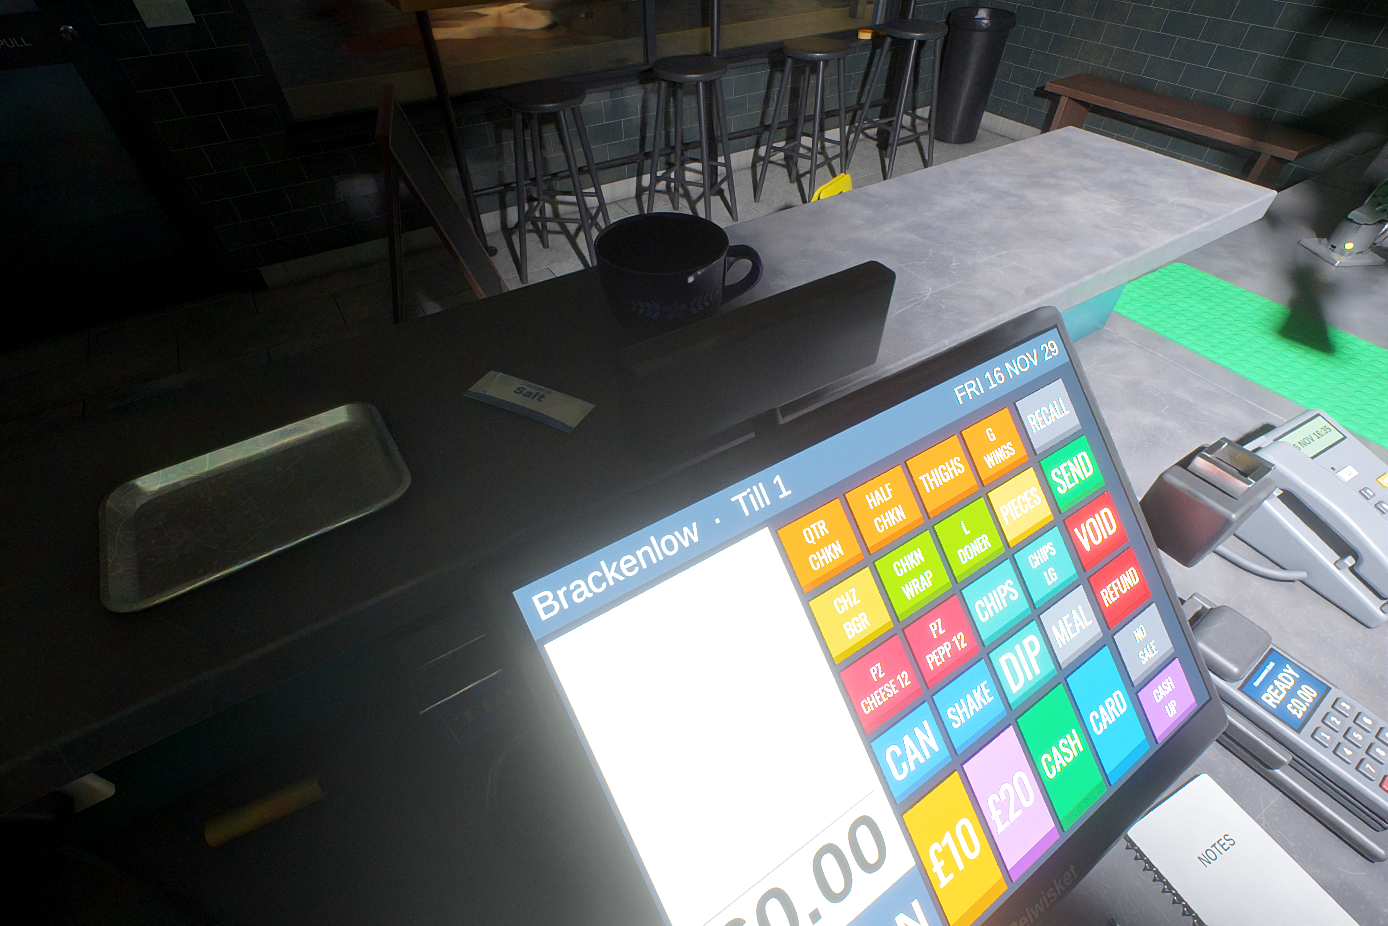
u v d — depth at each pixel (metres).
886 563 0.310
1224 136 2.993
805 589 0.292
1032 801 0.325
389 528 0.400
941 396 0.338
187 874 0.485
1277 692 0.540
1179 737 0.373
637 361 0.290
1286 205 1.343
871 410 0.321
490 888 0.479
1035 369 0.366
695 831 0.261
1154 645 0.372
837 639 0.295
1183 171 0.814
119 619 0.354
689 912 0.256
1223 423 0.853
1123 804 0.351
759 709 0.278
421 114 2.778
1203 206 0.739
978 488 0.338
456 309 0.581
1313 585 0.662
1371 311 1.050
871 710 0.297
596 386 0.501
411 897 0.475
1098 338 0.994
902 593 0.312
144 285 2.619
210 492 0.420
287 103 2.558
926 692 0.311
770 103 3.677
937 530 0.324
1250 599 0.659
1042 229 0.696
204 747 0.505
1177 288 1.097
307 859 0.493
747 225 0.703
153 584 0.369
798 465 0.301
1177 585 0.671
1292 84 2.984
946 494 0.329
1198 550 0.372
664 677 0.264
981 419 0.346
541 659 0.248
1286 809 0.518
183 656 0.338
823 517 0.300
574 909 0.470
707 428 0.339
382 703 0.580
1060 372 0.373
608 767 0.252
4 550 0.387
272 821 0.505
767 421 0.362
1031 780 0.326
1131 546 0.377
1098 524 0.367
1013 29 3.937
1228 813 0.510
